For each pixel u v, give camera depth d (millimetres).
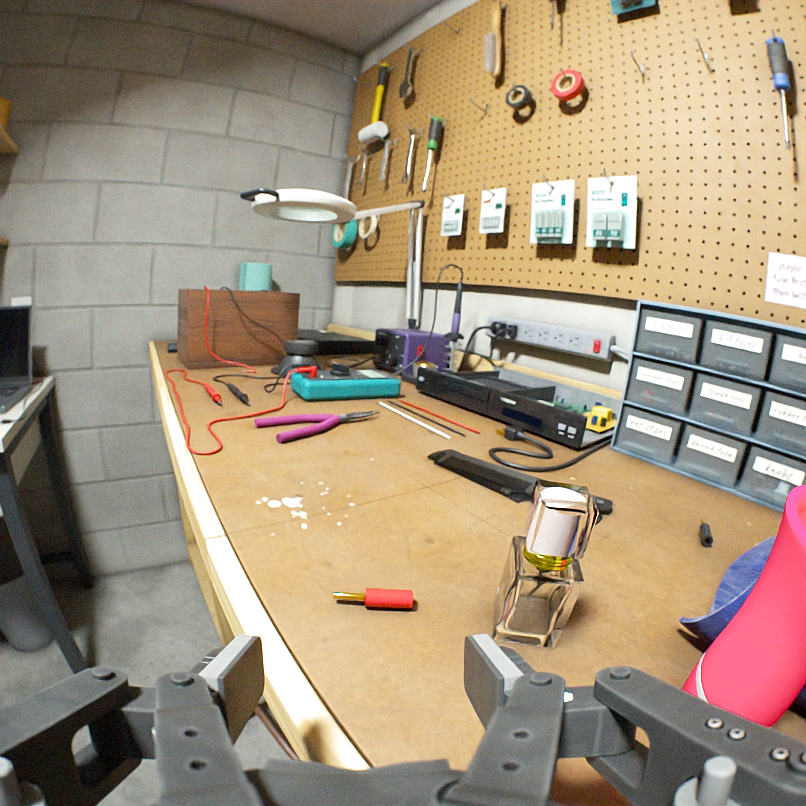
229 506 283
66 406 997
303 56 1109
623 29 476
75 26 621
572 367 738
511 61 702
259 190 532
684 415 436
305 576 219
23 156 699
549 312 769
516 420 560
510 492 348
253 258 1271
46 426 915
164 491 1274
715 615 140
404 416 573
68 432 1016
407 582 224
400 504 322
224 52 948
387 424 532
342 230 1313
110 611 1010
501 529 293
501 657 90
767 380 419
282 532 261
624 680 64
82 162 825
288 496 313
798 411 299
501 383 753
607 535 286
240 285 1189
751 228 411
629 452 486
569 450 492
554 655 167
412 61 975
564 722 62
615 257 614
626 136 545
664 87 459
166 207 1039
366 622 188
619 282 615
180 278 1138
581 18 535
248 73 1027
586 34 540
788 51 267
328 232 1411
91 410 1054
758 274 416
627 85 512
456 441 491
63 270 894
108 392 1080
